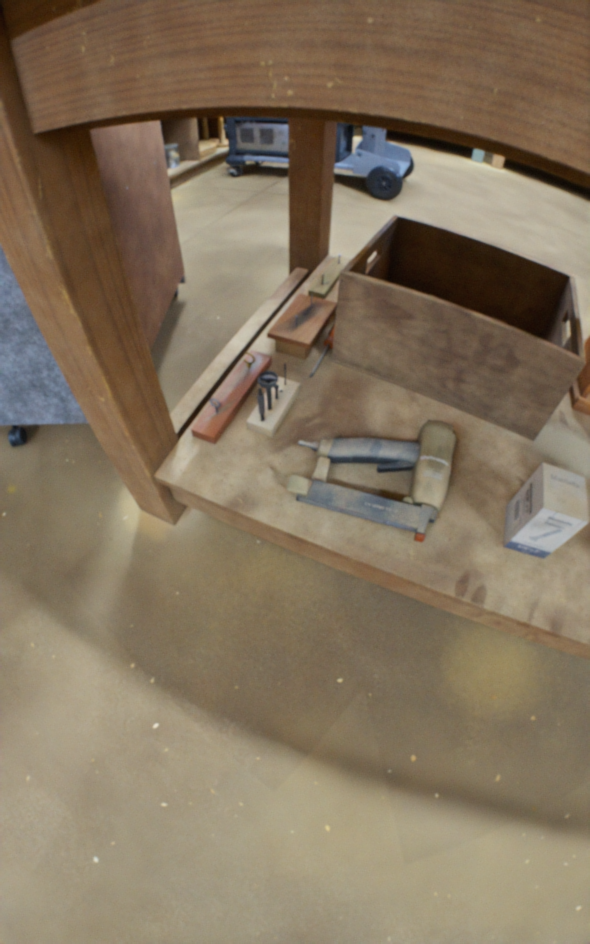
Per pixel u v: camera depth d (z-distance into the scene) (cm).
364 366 74.9
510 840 44.3
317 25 12.4
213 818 49.4
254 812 50.1
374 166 163.7
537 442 67.0
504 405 65.0
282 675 62.6
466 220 165.1
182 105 18.3
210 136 226.6
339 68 14.2
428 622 66.9
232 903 41.1
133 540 76.0
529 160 16.4
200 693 60.8
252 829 48.5
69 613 67.6
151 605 69.0
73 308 36.4
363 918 39.2
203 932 37.8
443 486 56.3
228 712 59.2
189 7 12.7
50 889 39.1
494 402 65.7
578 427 69.5
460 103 13.5
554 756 51.5
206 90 17.2
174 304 119.4
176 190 187.1
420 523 54.9
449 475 58.3
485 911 37.5
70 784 50.7
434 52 11.8
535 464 64.6
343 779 53.0
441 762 53.5
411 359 68.2
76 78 17.6
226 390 71.3
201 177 199.6
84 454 87.6
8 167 23.4
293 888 42.8
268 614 68.4
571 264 148.0
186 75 16.5
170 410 94.3
